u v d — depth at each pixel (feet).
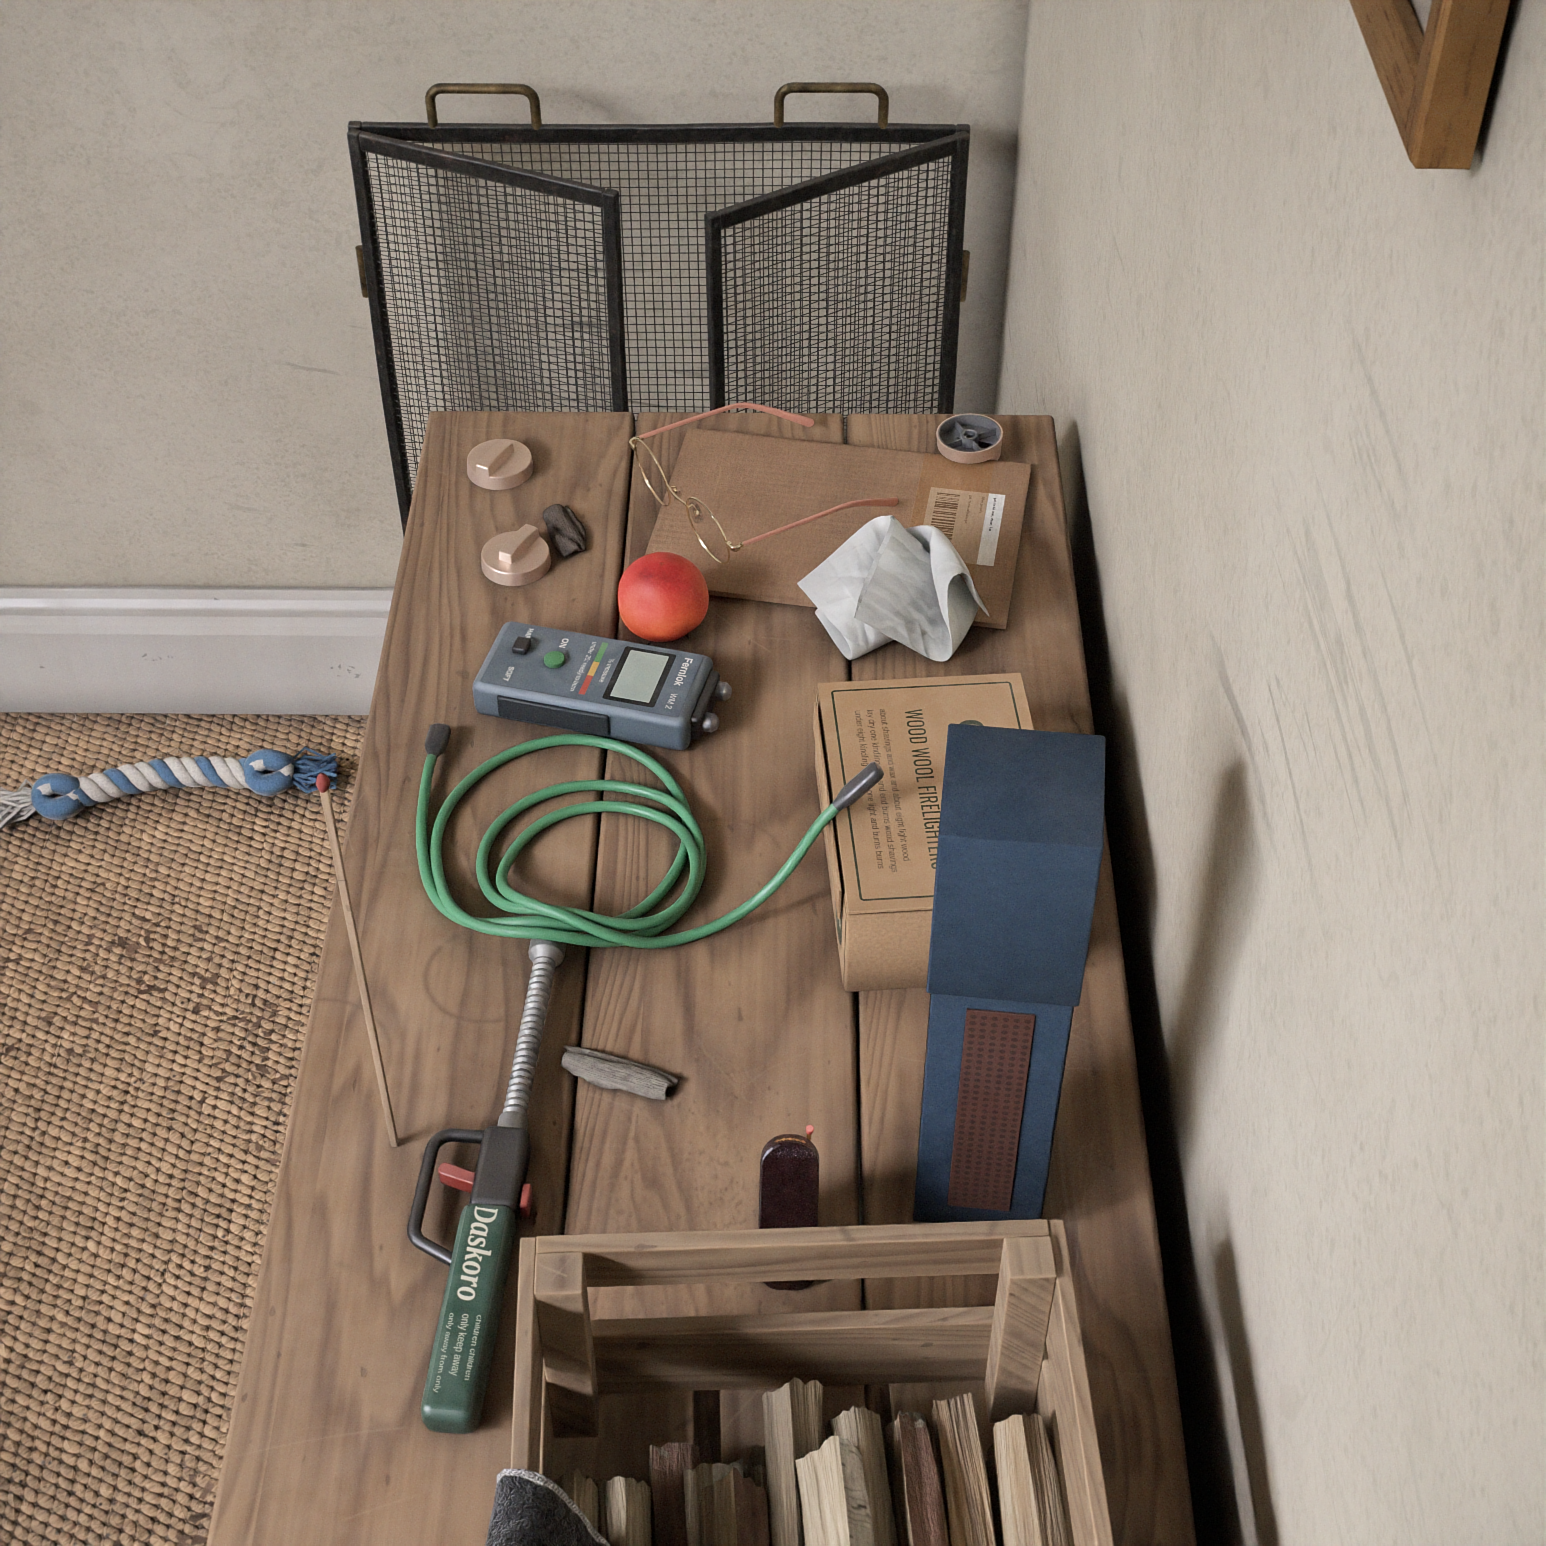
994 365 7.262
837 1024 3.936
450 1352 3.404
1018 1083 3.357
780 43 6.485
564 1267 3.075
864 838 3.954
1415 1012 2.378
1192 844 3.705
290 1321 3.521
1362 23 2.331
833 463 5.037
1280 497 3.058
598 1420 3.343
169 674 8.185
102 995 7.376
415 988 3.996
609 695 4.398
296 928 7.580
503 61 6.537
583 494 4.989
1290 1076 2.966
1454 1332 2.223
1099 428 4.862
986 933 3.124
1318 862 2.822
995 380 7.303
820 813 4.296
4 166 6.799
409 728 4.464
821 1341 3.288
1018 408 6.599
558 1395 3.237
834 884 3.951
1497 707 2.110
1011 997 3.214
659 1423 3.342
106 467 7.604
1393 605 2.479
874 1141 3.761
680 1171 3.719
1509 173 2.081
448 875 4.187
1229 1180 3.366
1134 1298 3.546
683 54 6.514
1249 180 3.276
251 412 7.436
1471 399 2.197
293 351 7.263
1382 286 2.532
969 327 7.161
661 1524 3.157
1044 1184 3.535
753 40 6.480
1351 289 2.673
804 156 6.742
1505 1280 2.067
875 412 7.400
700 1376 3.346
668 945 4.042
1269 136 3.139
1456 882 2.236
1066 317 5.460
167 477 7.631
